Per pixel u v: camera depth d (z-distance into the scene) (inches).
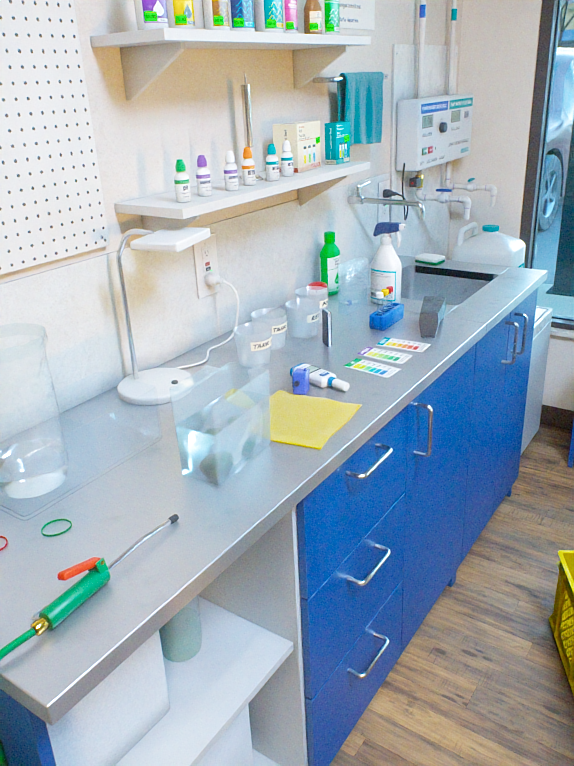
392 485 61.04
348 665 60.31
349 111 79.79
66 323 55.30
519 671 73.91
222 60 65.13
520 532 95.94
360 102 81.55
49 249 52.19
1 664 31.98
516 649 76.71
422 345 66.83
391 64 92.67
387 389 57.95
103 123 55.04
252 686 49.60
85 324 56.93
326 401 55.98
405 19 93.54
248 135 66.09
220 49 64.63
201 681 50.23
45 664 31.85
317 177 68.24
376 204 96.08
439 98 98.40
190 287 66.91
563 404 121.29
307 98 77.88
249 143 66.38
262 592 53.35
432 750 65.79
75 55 50.94
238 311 67.66
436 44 103.02
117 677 42.70
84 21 51.86
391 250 77.29
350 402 55.96
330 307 79.51
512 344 85.78
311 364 63.82
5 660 32.19
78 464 48.70
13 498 45.01
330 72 80.78
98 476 47.06
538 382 115.60
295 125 68.55
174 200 57.26
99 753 42.77
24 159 49.05
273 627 54.10
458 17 107.71
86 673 31.33
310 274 84.98
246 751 56.91
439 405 67.44
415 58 97.17
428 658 76.05
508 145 111.45
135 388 58.55
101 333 58.56
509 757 64.80
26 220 50.09
